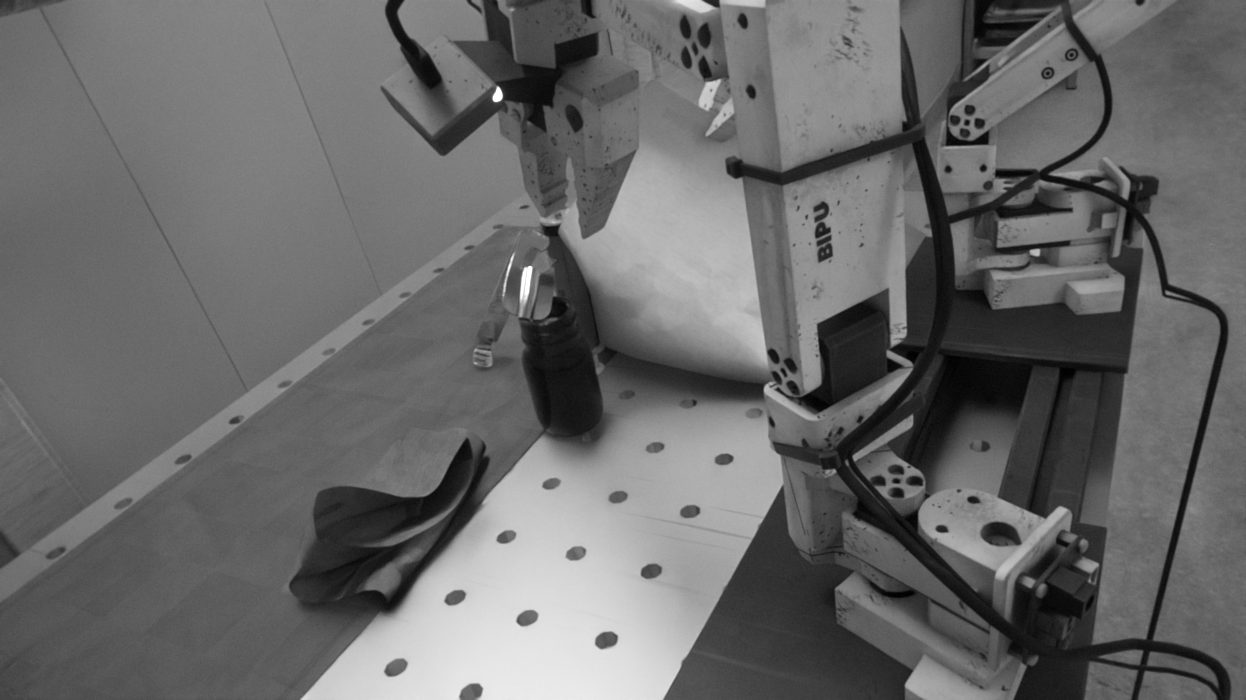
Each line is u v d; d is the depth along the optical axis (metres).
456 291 0.833
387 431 0.652
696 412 0.617
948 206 0.551
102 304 0.736
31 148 0.673
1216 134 2.752
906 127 0.300
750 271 0.604
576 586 0.496
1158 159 2.661
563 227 0.580
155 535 0.589
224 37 0.796
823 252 0.298
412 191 1.029
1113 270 0.572
